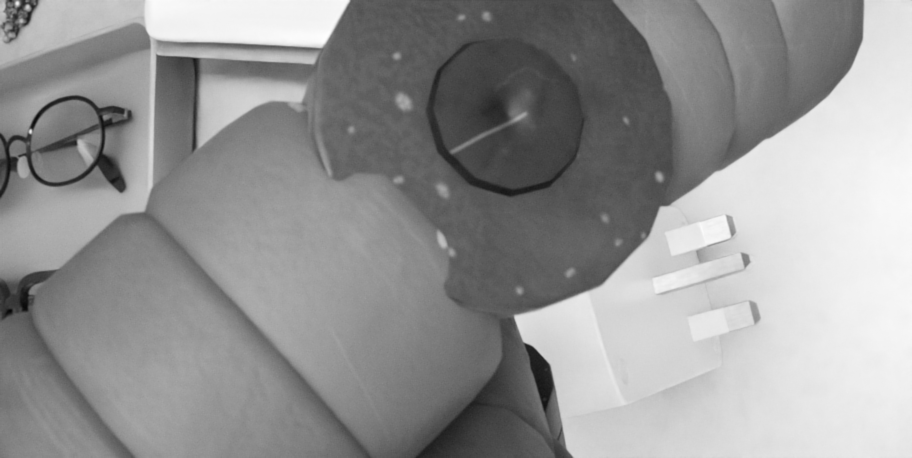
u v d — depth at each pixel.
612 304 0.167
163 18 0.291
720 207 0.245
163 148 0.320
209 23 0.279
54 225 0.380
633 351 0.170
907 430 0.216
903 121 0.221
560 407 0.162
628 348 0.168
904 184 0.220
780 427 0.233
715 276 0.189
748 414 0.237
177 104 0.329
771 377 0.235
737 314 0.210
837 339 0.227
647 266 0.196
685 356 0.204
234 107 0.334
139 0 0.367
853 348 0.225
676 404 0.248
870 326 0.223
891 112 0.223
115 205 0.359
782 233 0.236
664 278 0.195
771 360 0.235
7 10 0.416
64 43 0.345
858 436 0.222
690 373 0.204
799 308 0.233
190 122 0.336
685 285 0.193
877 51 0.225
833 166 0.230
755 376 0.237
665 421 0.249
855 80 0.228
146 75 0.355
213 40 0.278
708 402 0.243
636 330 0.175
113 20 0.375
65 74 0.375
